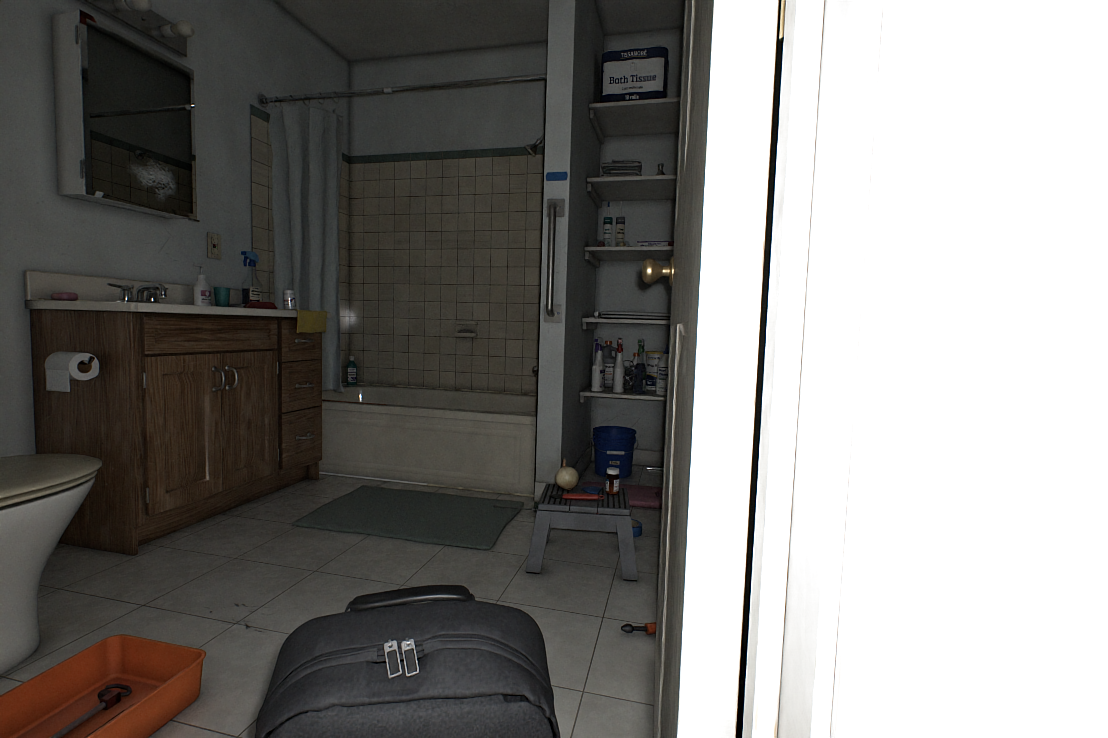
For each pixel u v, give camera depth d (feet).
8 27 5.496
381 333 11.199
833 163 0.634
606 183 8.680
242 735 3.269
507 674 1.679
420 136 10.725
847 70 0.595
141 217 6.932
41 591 4.879
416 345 11.021
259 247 8.858
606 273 10.001
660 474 9.442
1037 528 0.513
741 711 3.546
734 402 1.011
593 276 9.767
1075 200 0.489
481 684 1.635
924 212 0.519
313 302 8.593
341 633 1.755
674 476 2.028
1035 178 0.496
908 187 0.521
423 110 10.674
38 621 4.074
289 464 7.710
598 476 9.198
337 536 6.318
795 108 0.726
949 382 0.523
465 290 10.680
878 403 0.539
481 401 10.455
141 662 3.725
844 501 0.589
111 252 6.589
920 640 0.544
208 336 6.296
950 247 0.516
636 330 9.934
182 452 6.026
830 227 0.634
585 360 9.343
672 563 1.859
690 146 1.731
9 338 5.625
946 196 0.514
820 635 0.605
